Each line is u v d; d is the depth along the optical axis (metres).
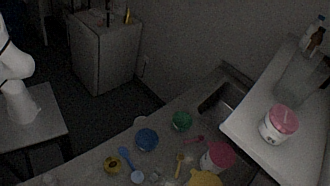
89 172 0.737
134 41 2.005
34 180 0.694
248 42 1.051
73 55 2.297
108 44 1.813
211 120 1.117
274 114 0.310
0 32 0.607
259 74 1.031
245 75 1.129
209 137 0.849
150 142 0.838
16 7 2.633
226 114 1.146
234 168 0.699
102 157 0.795
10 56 0.678
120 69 2.142
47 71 2.559
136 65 2.292
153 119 0.957
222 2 1.135
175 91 1.830
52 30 3.423
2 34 0.620
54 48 2.982
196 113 0.973
